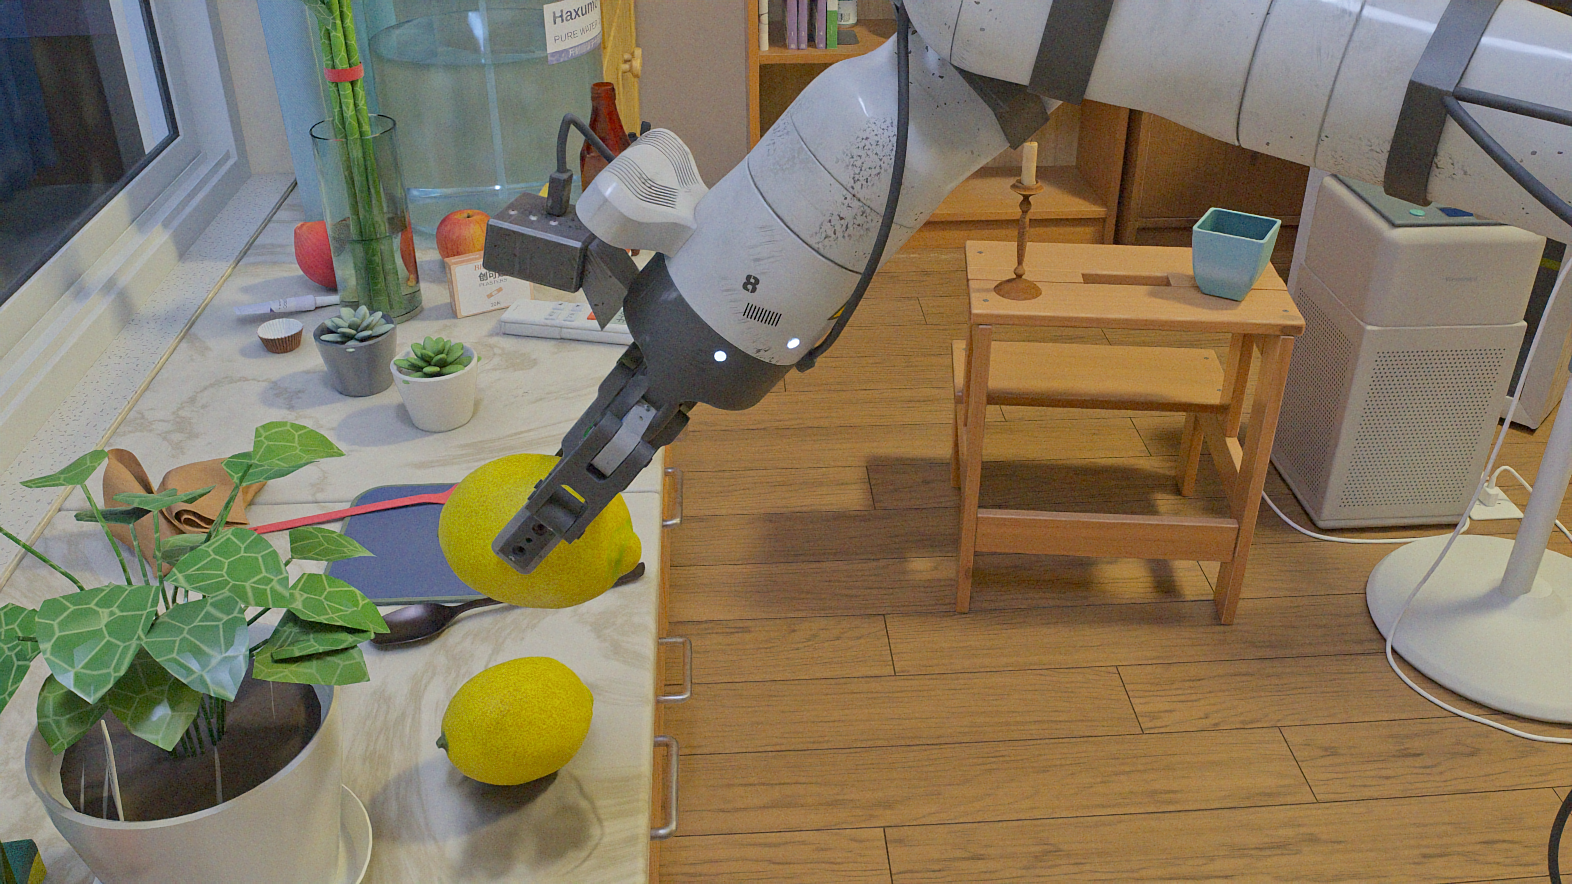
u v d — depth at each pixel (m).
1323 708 1.661
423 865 0.756
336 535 0.727
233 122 1.690
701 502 2.072
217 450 1.152
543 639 0.931
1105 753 1.597
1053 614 1.829
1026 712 1.660
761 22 2.683
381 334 1.223
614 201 0.501
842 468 2.156
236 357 1.304
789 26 2.691
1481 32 0.387
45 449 1.147
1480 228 1.750
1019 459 2.177
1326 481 1.945
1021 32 0.439
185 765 0.667
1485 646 1.703
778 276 0.511
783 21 2.836
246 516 1.064
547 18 1.437
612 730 0.853
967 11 0.441
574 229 0.549
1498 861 1.443
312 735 0.687
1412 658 1.717
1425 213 1.767
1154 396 1.886
